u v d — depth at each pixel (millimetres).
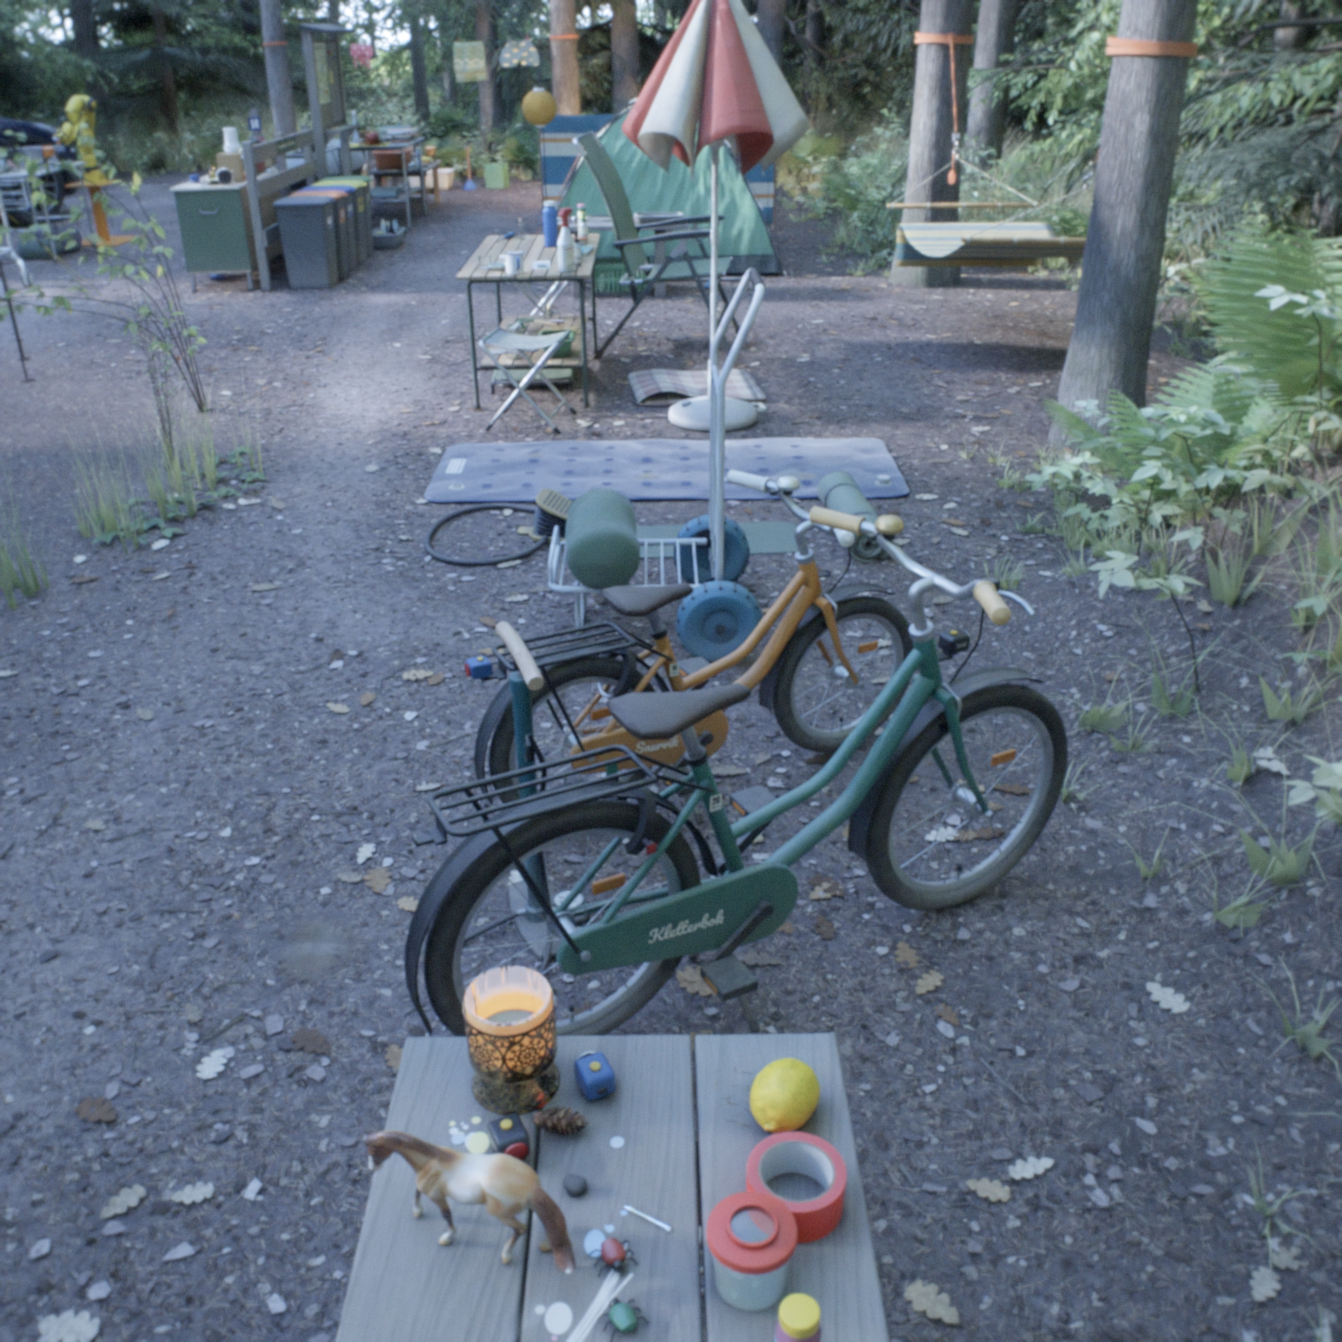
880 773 2226
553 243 6107
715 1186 1350
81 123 4886
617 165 8714
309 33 9228
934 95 7854
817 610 2826
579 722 2697
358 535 4362
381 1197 1339
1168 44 4407
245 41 19669
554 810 1840
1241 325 2950
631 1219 1312
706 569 3873
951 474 4884
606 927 1994
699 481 4774
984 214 9380
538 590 3926
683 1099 1462
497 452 5121
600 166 6438
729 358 3141
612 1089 1456
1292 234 8042
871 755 2222
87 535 4386
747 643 2772
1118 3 8176
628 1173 1366
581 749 2596
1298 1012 2083
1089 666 3046
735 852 2133
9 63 16624
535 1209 1253
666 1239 1290
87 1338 1671
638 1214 1316
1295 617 2777
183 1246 1809
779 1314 1103
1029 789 2887
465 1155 1242
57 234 10178
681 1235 1294
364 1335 1192
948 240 7001
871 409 5709
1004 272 8857
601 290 8180
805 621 2822
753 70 4798
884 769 2247
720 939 2137
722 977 2081
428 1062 1517
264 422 5639
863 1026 2211
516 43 12949
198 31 20237
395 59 23126
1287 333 2931
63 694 3338
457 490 4710
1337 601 2577
